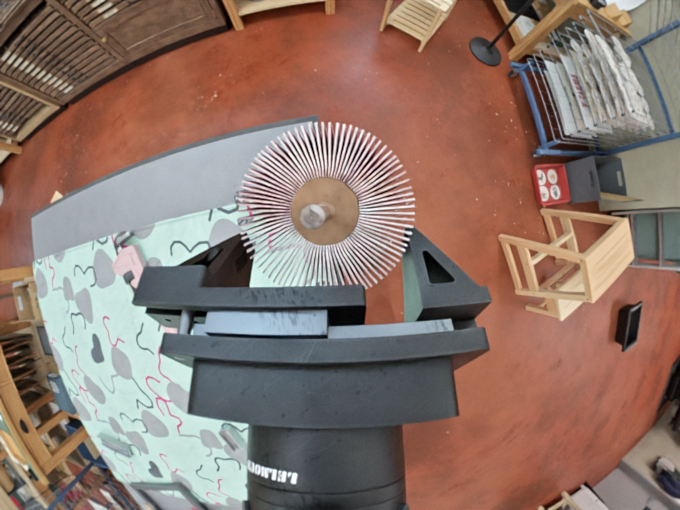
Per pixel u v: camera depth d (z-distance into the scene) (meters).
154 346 0.402
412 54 1.259
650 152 0.819
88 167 1.191
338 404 0.065
